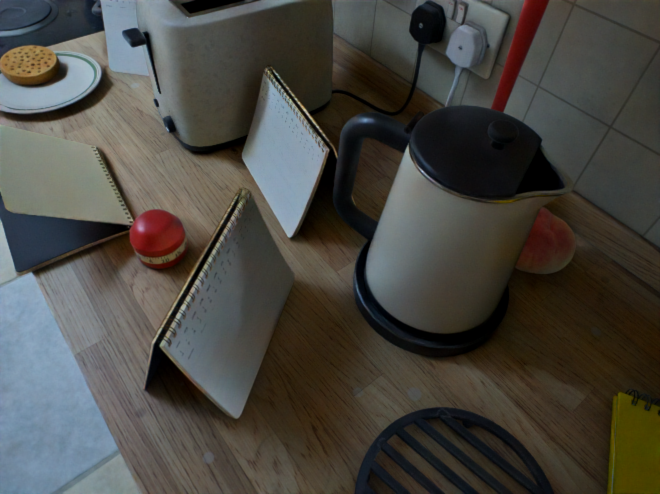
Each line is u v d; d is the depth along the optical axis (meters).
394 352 0.509
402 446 0.447
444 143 0.386
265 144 0.636
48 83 0.785
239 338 0.460
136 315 0.524
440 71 0.692
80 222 0.591
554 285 0.575
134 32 0.596
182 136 0.680
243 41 0.601
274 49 0.634
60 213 0.527
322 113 0.776
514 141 0.392
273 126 0.612
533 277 0.581
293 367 0.493
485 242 0.394
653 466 0.430
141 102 0.773
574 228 0.628
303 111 0.559
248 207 0.468
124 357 0.492
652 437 0.447
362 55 0.804
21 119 0.732
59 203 0.539
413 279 0.448
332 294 0.553
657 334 0.537
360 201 0.651
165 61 0.594
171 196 0.641
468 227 0.383
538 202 0.378
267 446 0.442
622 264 0.596
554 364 0.508
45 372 1.411
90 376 0.477
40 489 1.213
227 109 0.655
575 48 0.523
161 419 0.453
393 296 0.481
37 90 0.771
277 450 0.440
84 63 0.818
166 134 0.724
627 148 0.529
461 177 0.365
